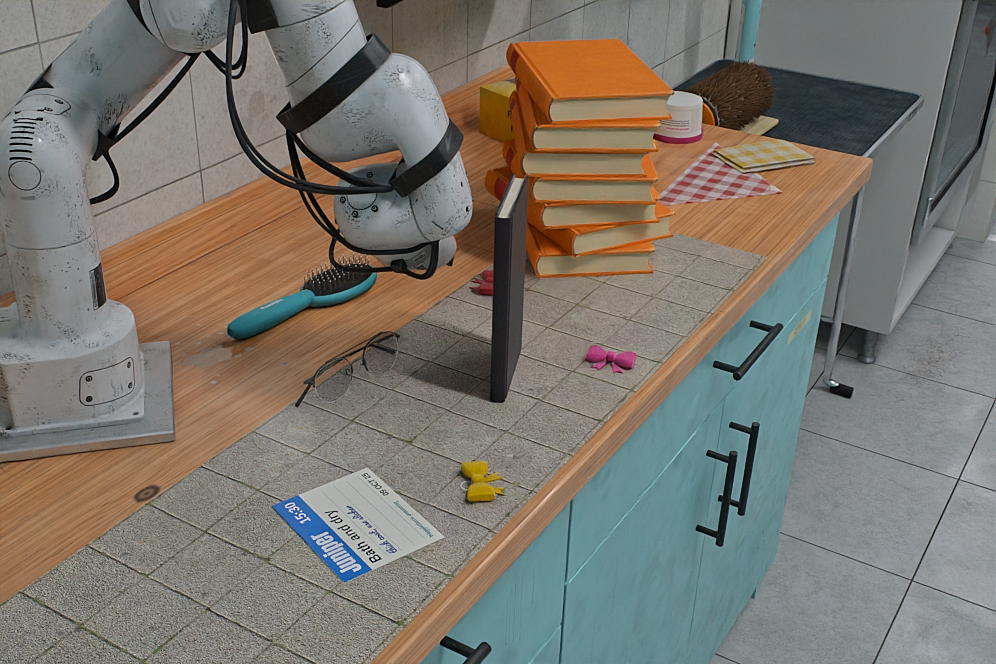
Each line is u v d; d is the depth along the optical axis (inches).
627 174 53.41
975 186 138.57
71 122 40.63
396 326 51.40
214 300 53.12
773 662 83.16
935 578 91.31
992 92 124.91
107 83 42.89
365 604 36.07
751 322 62.14
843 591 89.77
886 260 112.67
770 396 70.97
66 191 39.91
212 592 36.38
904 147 107.22
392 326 51.39
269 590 36.52
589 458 43.38
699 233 60.64
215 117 55.99
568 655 52.04
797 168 68.95
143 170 53.01
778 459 78.03
